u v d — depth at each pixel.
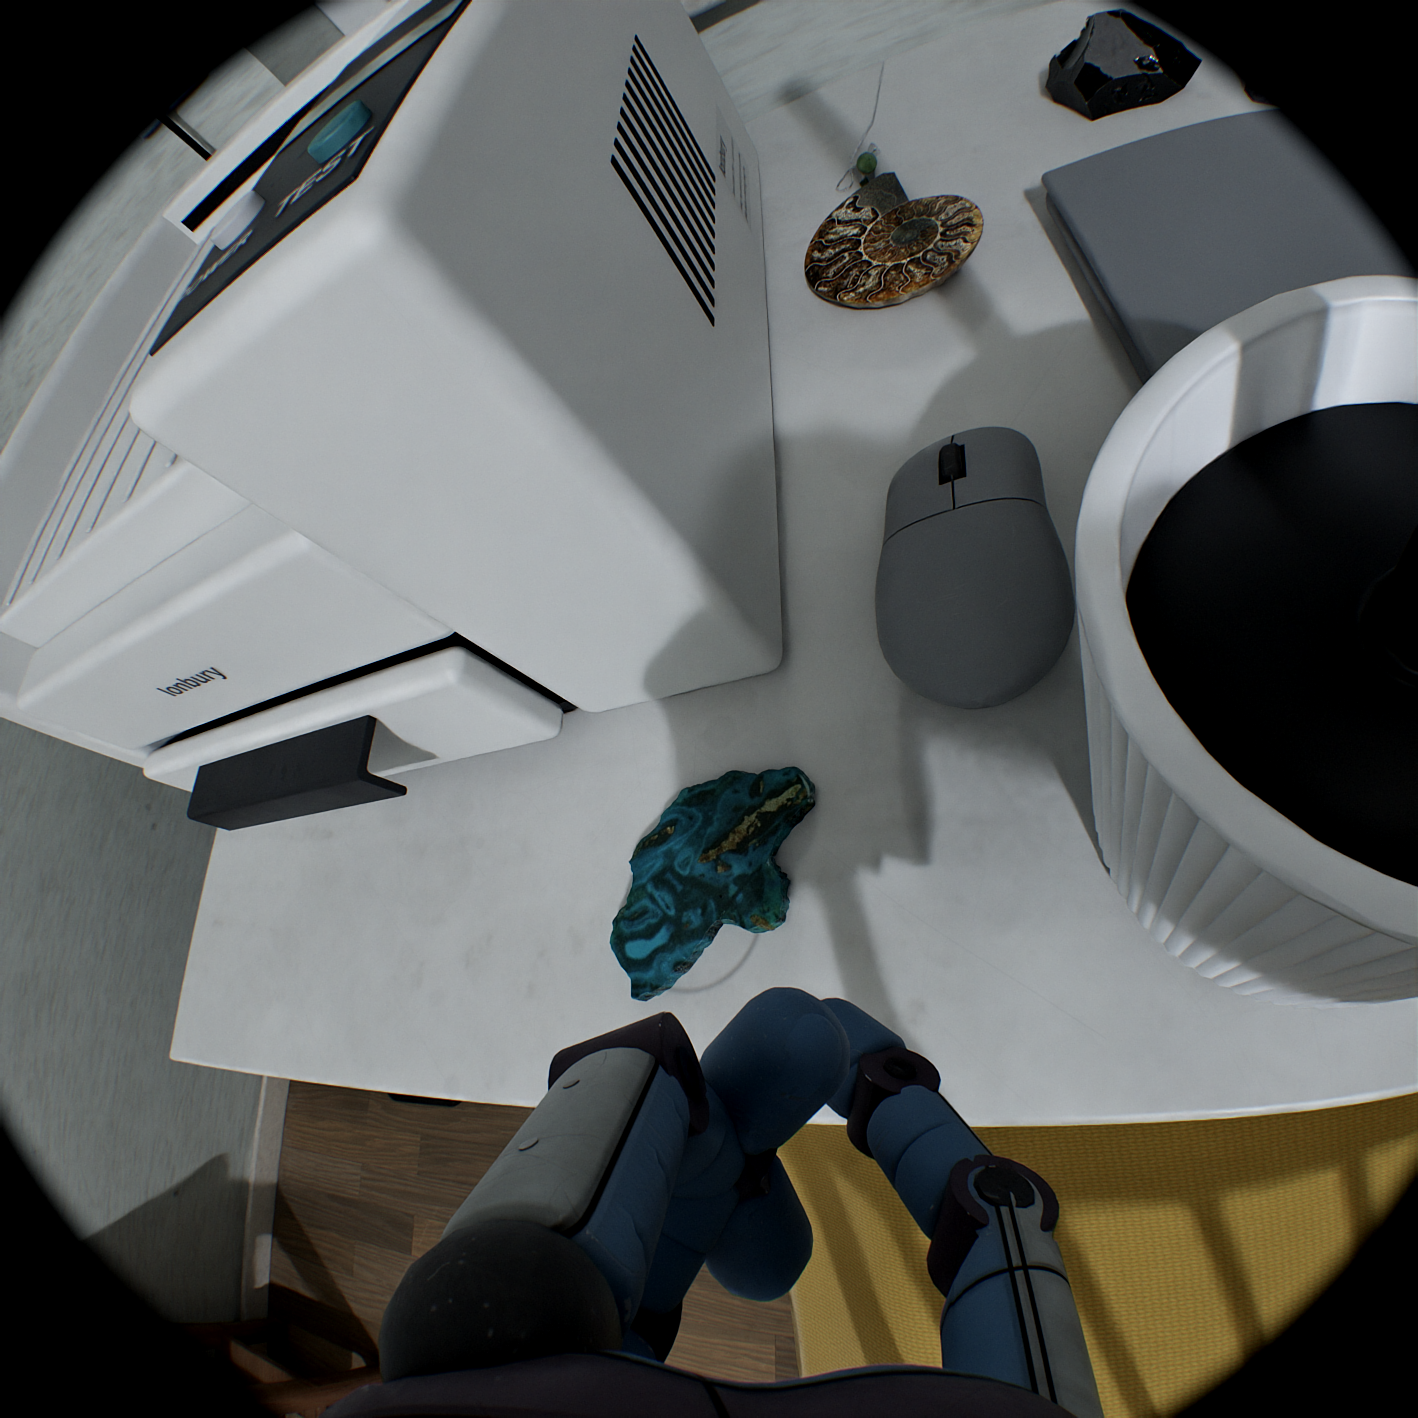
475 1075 0.275
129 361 0.343
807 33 0.420
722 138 0.340
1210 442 0.118
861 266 0.327
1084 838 0.208
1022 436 0.241
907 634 0.225
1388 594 0.093
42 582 0.261
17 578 0.285
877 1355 0.377
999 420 0.275
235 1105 1.253
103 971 1.102
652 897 0.261
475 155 0.144
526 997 0.277
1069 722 0.222
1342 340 0.102
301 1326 1.124
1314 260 0.212
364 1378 0.967
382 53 0.184
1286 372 0.109
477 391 0.149
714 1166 0.107
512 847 0.309
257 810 0.300
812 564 0.291
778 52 0.432
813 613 0.282
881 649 0.240
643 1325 0.103
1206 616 0.113
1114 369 0.260
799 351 0.343
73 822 1.107
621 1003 0.257
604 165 0.205
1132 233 0.251
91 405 0.341
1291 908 0.084
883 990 0.218
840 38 0.422
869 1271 0.394
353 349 0.138
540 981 0.277
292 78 0.431
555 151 0.178
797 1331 0.458
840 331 0.336
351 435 0.159
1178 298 0.232
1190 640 0.113
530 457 0.168
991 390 0.283
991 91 0.358
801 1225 0.122
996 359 0.287
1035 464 0.234
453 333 0.137
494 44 0.158
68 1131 0.974
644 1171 0.072
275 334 0.133
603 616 0.231
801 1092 0.110
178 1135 1.144
